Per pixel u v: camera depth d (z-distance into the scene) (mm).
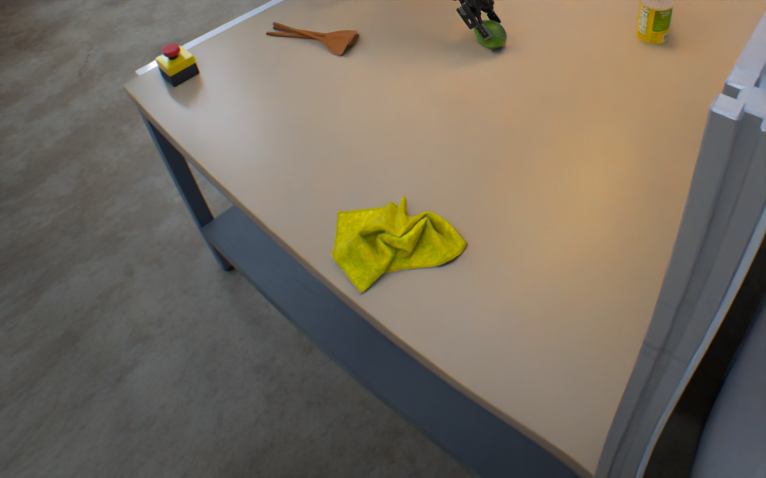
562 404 664
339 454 1171
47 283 1549
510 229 909
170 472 1181
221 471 1165
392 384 1125
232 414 1242
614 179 993
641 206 941
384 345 1209
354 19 1471
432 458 1164
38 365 1385
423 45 1361
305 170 1026
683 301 360
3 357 1418
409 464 1154
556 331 758
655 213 928
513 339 750
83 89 2353
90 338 1410
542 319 775
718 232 315
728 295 319
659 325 374
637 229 902
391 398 1096
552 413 653
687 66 1267
